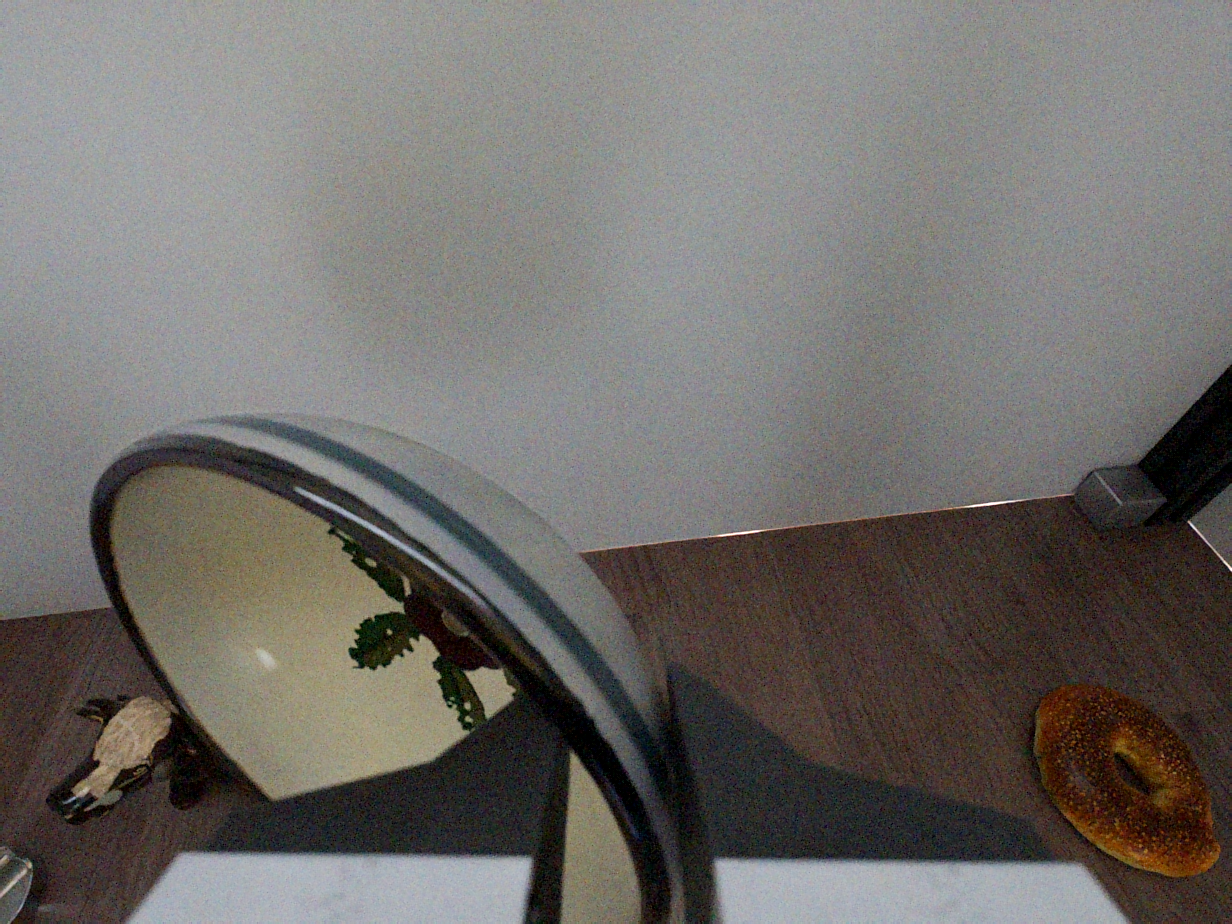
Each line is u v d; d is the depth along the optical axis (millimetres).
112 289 302
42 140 251
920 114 287
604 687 102
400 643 192
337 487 100
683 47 255
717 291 345
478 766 86
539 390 383
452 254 310
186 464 111
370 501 99
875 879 63
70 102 243
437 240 303
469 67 251
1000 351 407
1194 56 283
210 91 246
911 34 262
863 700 438
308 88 249
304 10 231
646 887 109
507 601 98
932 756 413
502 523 110
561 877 96
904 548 518
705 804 76
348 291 318
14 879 367
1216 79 292
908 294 363
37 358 324
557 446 422
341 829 73
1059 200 329
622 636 116
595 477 452
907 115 287
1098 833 368
